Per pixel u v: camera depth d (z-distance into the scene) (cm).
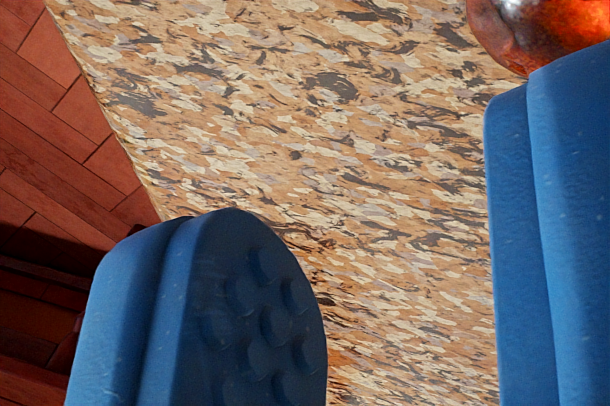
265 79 33.2
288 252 8.7
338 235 38.8
